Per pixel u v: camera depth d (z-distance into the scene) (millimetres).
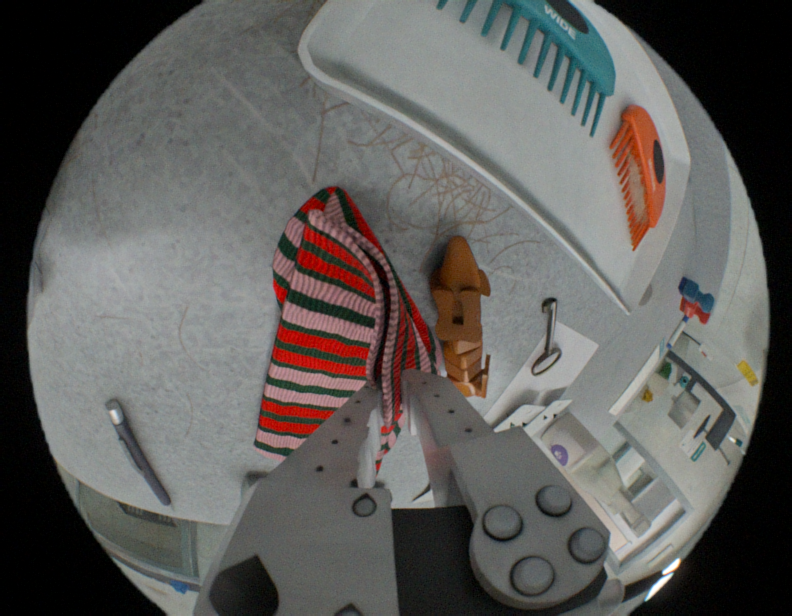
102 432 95
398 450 200
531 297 163
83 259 59
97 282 67
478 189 111
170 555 882
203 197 75
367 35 61
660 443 1693
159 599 455
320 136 80
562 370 238
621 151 124
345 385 133
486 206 117
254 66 57
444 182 104
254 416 132
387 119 74
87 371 78
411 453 211
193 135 62
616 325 248
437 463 60
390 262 105
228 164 73
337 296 103
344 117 79
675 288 313
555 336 198
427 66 74
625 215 157
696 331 649
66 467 81
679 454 1465
